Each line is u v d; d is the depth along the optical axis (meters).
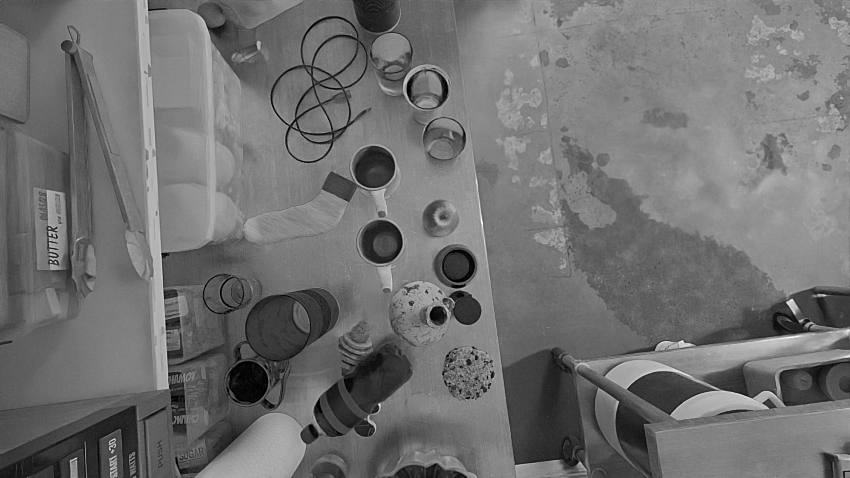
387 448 0.731
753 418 0.744
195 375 0.674
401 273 0.762
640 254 1.631
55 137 0.453
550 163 1.667
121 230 0.443
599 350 1.594
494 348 0.748
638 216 1.646
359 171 0.754
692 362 1.312
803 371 1.248
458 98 0.795
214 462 0.557
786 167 1.666
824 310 1.609
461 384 0.728
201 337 0.687
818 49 1.716
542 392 1.578
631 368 1.222
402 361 0.667
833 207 1.650
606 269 1.625
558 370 1.586
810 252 1.632
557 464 1.520
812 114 1.688
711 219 1.645
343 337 0.708
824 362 1.166
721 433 0.735
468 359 0.732
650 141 1.676
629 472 1.279
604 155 1.670
